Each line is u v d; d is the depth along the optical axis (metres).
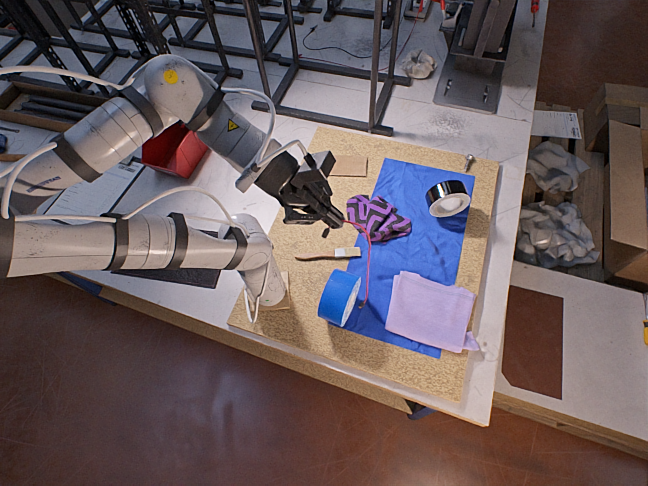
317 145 1.305
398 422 1.647
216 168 1.315
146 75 0.501
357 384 1.576
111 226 0.557
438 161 1.229
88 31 1.798
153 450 1.670
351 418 1.669
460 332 0.944
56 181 0.512
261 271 0.855
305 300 1.035
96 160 0.503
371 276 1.050
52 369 1.883
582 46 2.728
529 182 2.023
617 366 1.432
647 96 1.963
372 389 1.562
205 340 1.894
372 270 1.059
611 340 1.480
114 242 0.557
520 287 1.614
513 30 1.551
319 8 1.723
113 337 1.940
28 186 0.506
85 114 1.456
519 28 1.554
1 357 1.935
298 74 1.522
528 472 1.519
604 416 1.356
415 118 1.354
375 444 1.613
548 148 2.125
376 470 1.566
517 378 1.439
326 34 1.636
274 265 0.892
